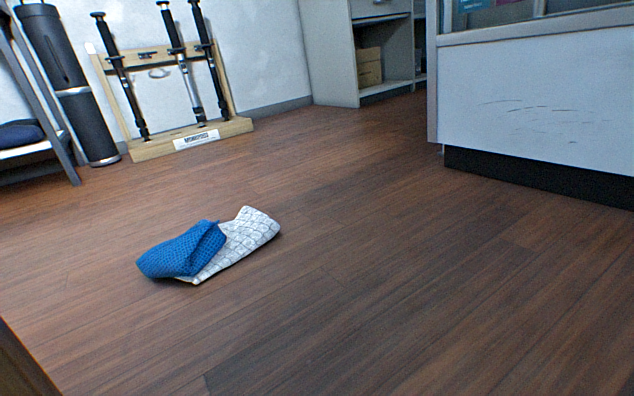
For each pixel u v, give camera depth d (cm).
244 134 151.5
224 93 165.8
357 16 151.8
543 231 50.0
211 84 166.7
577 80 48.8
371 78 184.3
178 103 160.8
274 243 59.1
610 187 52.2
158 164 125.3
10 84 126.5
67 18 130.0
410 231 55.8
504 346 33.6
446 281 43.5
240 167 105.0
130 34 142.6
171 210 81.1
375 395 31.1
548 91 52.5
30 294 56.4
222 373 35.9
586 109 49.1
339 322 39.9
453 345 34.6
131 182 108.8
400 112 142.3
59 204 99.4
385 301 41.9
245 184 89.8
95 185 112.3
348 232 58.6
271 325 41.2
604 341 32.4
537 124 55.7
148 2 142.9
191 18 153.5
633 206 50.6
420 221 58.2
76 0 130.0
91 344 43.1
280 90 188.2
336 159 97.3
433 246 50.9
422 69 203.0
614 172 49.0
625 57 43.5
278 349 37.7
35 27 112.8
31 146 105.9
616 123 46.7
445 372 32.0
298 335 39.1
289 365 35.5
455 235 52.7
